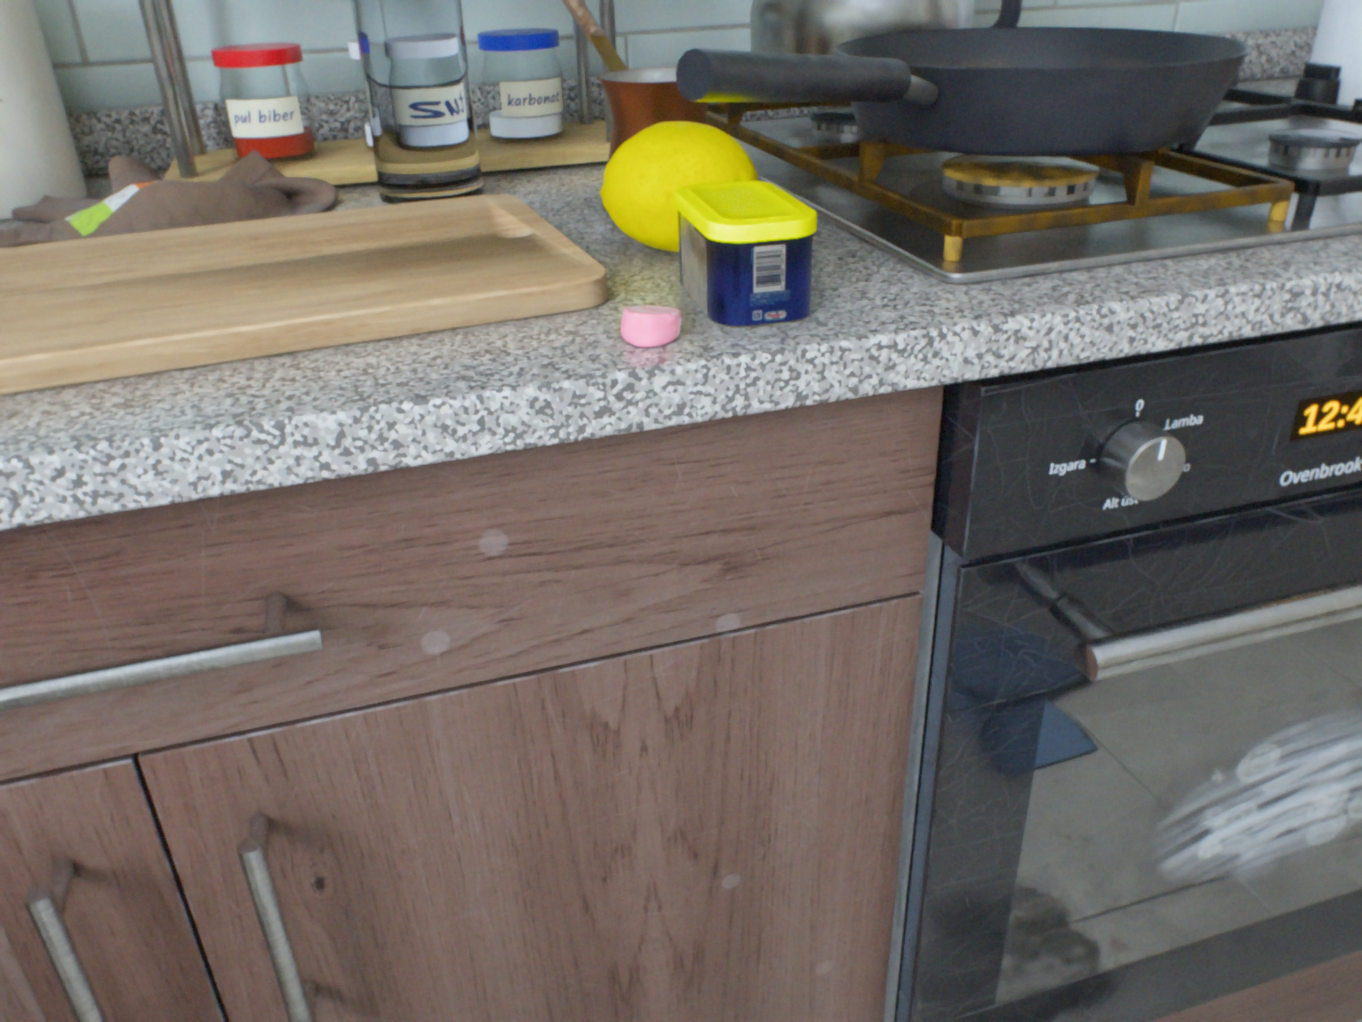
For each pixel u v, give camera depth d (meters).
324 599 0.520
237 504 0.486
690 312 0.543
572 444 0.523
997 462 0.571
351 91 0.944
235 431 0.434
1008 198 0.665
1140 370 0.572
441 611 0.543
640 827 0.651
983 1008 0.800
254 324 0.496
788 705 0.643
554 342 0.510
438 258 0.585
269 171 0.804
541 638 0.568
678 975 0.723
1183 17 1.159
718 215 0.510
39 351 0.471
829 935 0.752
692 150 0.592
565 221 0.717
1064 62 0.758
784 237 0.502
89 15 0.869
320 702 0.545
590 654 0.582
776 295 0.516
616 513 0.548
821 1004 0.785
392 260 0.585
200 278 0.564
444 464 0.508
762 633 0.612
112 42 0.882
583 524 0.545
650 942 0.700
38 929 0.505
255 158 0.803
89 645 0.495
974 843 0.709
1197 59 0.686
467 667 0.562
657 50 1.012
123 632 0.497
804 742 0.660
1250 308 0.563
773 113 1.050
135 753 0.536
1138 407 0.583
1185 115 0.597
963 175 0.676
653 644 0.592
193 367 0.494
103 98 0.897
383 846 0.599
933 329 0.512
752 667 0.621
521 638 0.564
